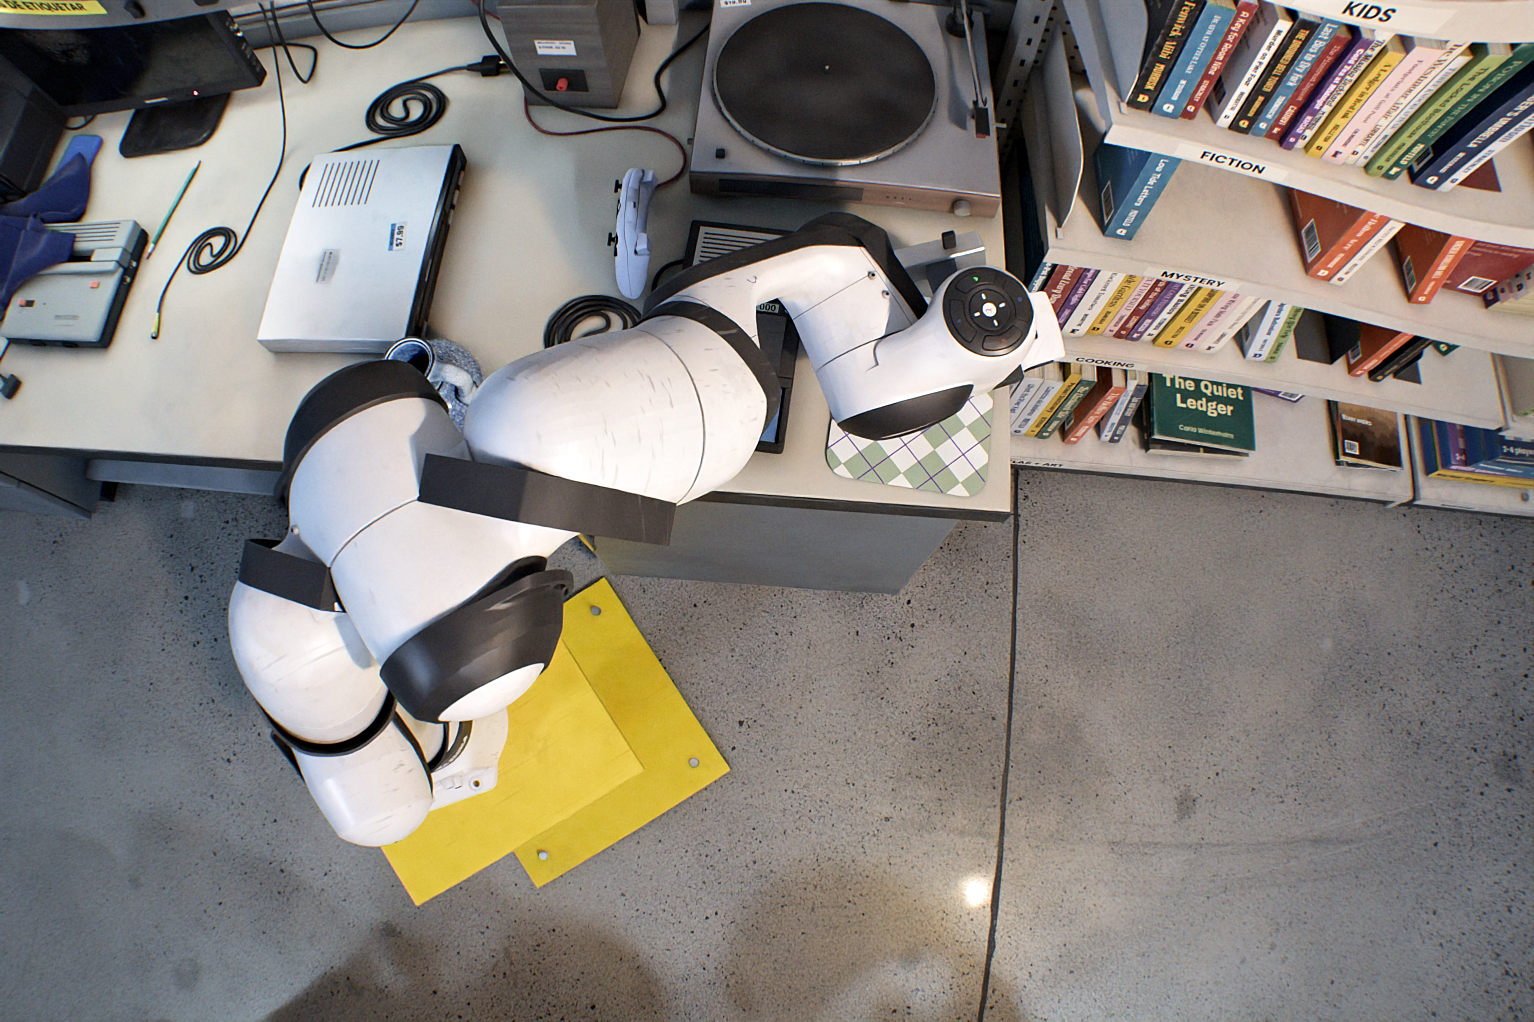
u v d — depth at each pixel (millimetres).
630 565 1684
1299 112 816
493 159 1157
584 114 1018
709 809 1772
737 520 1294
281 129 1189
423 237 1077
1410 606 1838
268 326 1052
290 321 1053
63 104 1127
